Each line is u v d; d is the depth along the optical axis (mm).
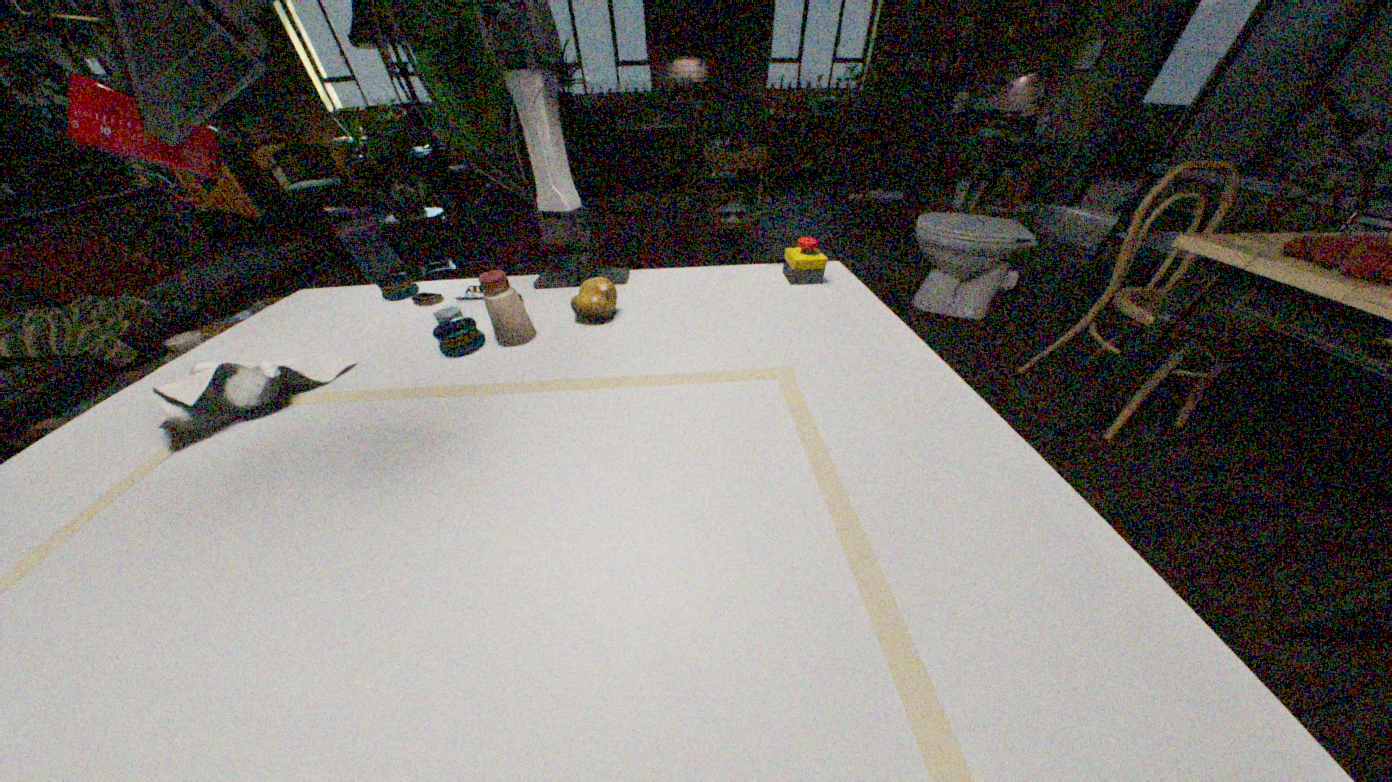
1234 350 1124
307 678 218
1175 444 1258
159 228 1633
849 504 314
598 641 236
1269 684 711
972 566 269
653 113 5127
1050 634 232
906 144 3888
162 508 316
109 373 1118
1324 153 1720
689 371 474
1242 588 868
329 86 4697
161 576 266
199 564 274
